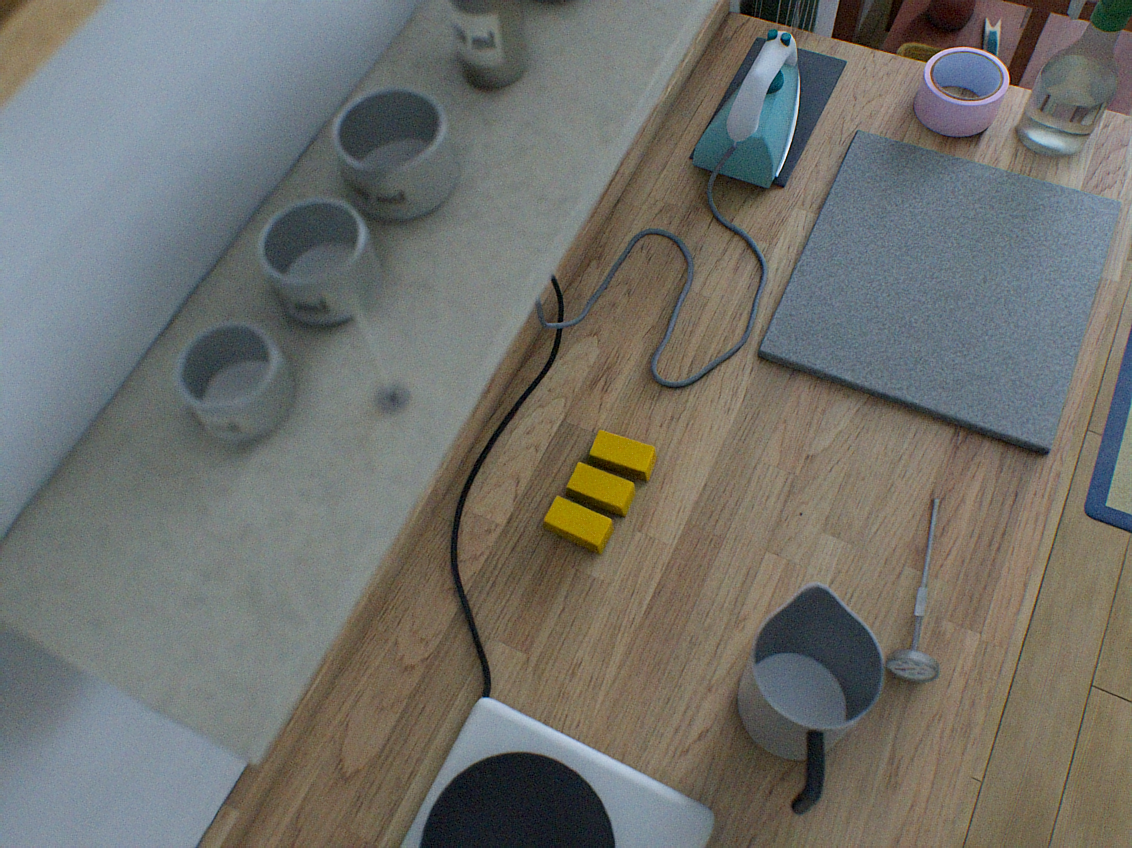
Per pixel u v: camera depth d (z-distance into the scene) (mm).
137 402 549
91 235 498
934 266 1112
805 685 919
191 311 576
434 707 941
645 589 978
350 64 642
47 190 463
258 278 583
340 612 494
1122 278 2161
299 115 614
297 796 913
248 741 457
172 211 544
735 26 1334
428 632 976
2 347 474
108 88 473
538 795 825
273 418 525
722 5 1307
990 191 1155
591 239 1172
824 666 925
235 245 596
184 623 486
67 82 451
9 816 612
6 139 434
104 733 672
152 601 493
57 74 445
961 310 1083
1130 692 1760
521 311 570
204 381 541
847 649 858
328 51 616
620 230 1189
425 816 837
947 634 934
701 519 1008
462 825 819
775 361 1083
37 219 464
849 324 1086
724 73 1296
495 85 637
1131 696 1756
